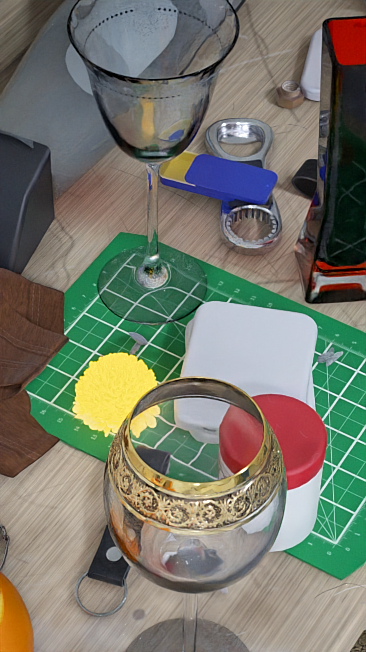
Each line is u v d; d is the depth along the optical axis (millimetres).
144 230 1174
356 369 1087
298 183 1199
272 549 987
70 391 1071
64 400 1066
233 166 1190
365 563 989
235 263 1154
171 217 1184
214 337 1073
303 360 1061
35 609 964
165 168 1201
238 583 978
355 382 1080
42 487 1023
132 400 1034
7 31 1273
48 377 1078
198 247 1164
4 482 1025
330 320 1116
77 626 957
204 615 963
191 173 1185
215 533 764
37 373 1064
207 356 1062
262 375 1052
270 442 776
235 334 1075
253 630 957
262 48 1313
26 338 1089
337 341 1103
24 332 1092
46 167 1110
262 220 1182
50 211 1142
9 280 1110
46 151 1108
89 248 1161
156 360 1090
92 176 1211
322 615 965
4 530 994
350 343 1102
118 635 953
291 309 1122
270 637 954
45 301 1110
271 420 961
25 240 1120
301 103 1266
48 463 1035
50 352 1079
